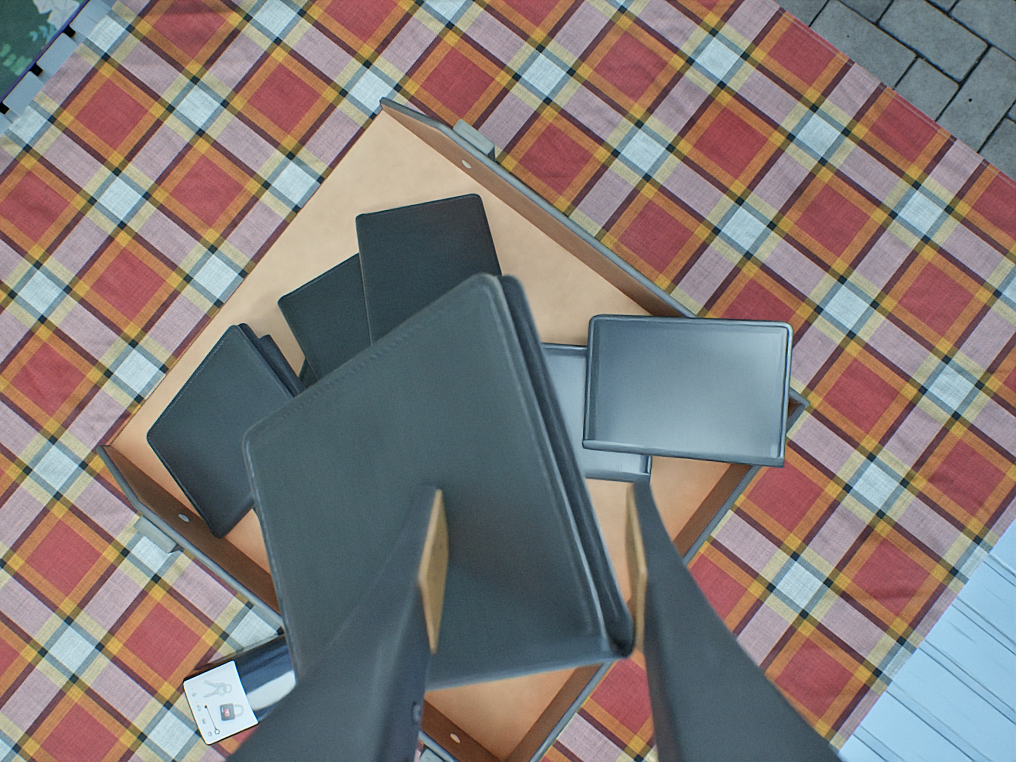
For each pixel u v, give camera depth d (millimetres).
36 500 695
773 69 715
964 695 674
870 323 698
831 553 683
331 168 713
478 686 488
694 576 683
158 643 684
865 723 674
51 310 707
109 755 678
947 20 1629
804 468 689
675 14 720
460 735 475
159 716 680
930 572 681
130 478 474
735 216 706
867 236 703
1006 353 694
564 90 716
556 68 718
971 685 687
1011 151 1608
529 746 459
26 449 698
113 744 679
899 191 706
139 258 709
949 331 696
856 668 676
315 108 718
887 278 700
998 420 690
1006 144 1609
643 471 478
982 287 699
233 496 470
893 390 693
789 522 686
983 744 671
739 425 442
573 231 461
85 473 696
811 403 693
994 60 1622
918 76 1621
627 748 674
